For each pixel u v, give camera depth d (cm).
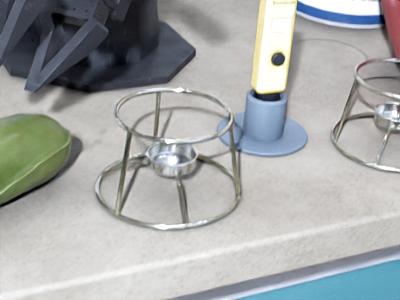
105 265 61.2
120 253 62.7
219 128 82.0
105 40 87.6
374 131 87.8
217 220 68.4
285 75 80.1
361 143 84.9
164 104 85.4
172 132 80.5
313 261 71.2
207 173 74.9
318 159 80.5
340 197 75.0
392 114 86.5
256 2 117.6
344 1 112.4
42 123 66.9
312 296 99.9
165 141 64.1
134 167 73.8
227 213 69.3
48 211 65.9
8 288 57.3
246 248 66.5
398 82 100.5
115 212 66.5
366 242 73.7
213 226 67.8
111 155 74.9
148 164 69.3
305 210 72.1
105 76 86.8
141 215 67.5
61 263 60.6
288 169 77.9
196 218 68.4
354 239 72.7
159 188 71.4
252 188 73.9
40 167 65.3
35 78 67.5
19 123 65.4
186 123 82.6
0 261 59.7
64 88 84.9
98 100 83.8
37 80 67.4
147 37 91.8
